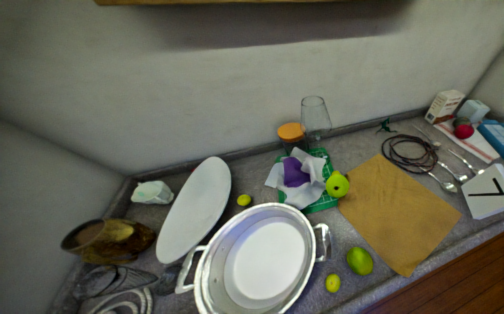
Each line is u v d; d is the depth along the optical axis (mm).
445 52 546
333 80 477
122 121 367
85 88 305
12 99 283
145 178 488
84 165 390
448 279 1095
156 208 441
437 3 415
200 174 467
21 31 237
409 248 378
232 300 301
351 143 625
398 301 1018
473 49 581
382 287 314
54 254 306
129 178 468
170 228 366
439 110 653
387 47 458
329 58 424
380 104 627
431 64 564
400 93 620
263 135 539
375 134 663
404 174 525
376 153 590
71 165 368
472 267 1143
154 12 266
